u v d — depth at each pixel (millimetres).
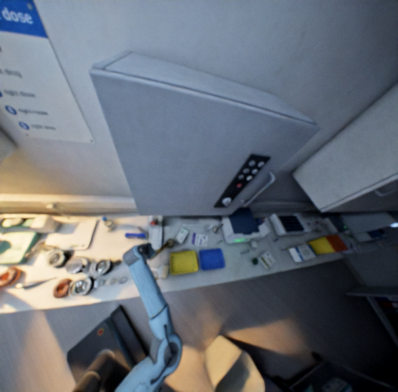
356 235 1458
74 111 394
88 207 819
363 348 1525
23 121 392
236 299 1567
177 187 406
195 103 208
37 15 230
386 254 1818
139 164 306
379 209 783
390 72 391
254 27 292
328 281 1998
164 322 420
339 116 523
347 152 557
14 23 230
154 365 348
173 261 877
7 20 224
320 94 441
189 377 1100
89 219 909
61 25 250
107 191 776
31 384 861
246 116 237
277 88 413
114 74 167
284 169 802
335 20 288
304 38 315
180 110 215
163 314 432
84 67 315
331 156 617
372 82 416
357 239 1448
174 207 522
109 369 847
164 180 368
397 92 412
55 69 306
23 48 264
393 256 1750
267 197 1122
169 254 901
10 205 692
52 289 626
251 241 1090
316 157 683
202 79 268
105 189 757
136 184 368
